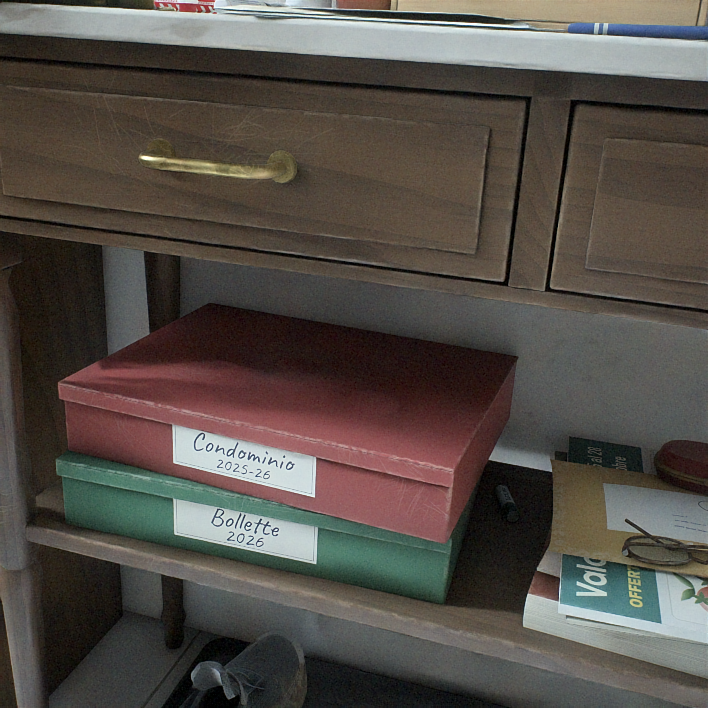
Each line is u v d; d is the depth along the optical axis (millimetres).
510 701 1070
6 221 652
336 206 561
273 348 834
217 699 1028
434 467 628
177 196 594
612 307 536
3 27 570
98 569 1122
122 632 1175
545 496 864
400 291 932
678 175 493
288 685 1027
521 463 957
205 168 540
